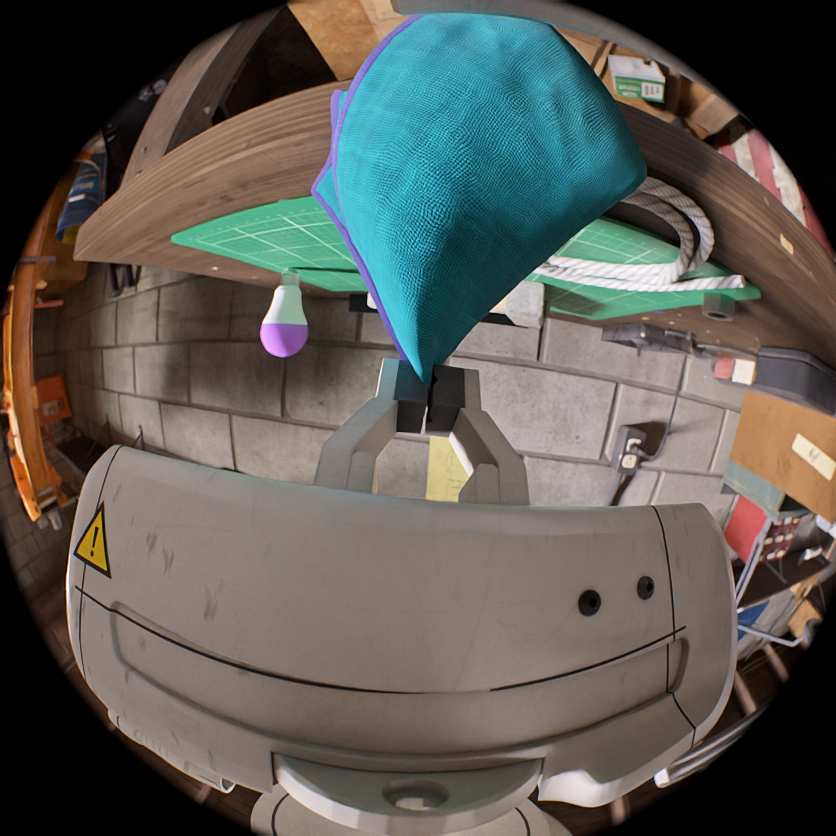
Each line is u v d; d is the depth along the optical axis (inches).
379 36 8.70
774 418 15.42
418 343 3.13
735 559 25.49
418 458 27.55
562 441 25.36
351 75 13.44
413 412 3.40
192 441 31.47
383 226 2.51
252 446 30.00
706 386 21.66
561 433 25.20
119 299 28.54
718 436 22.72
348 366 26.26
